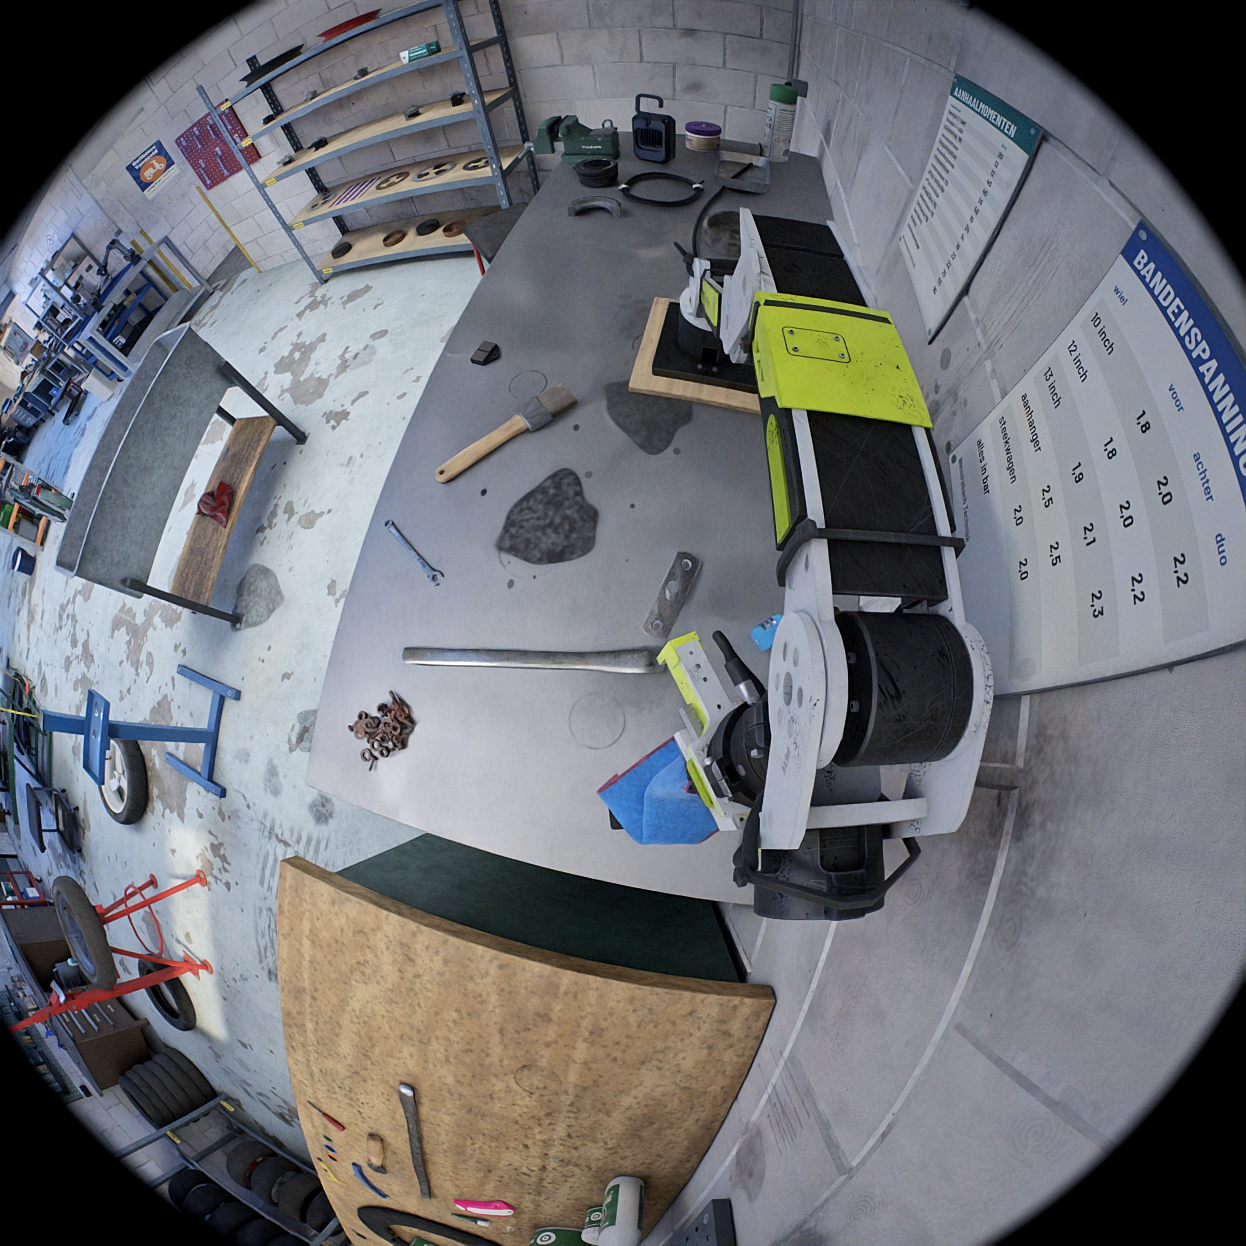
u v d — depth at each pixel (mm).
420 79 918
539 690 510
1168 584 101
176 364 939
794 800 141
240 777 1405
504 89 1031
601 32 724
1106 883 106
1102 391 133
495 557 545
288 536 1583
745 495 539
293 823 1360
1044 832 163
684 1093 396
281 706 1447
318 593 1520
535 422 564
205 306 2147
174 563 1631
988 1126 76
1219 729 60
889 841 328
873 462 158
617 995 435
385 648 533
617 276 632
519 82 1021
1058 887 137
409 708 516
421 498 569
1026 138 83
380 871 637
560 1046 422
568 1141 383
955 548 152
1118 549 136
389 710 508
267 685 1467
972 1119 91
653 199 684
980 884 201
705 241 633
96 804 1425
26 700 1643
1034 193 122
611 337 603
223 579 1578
